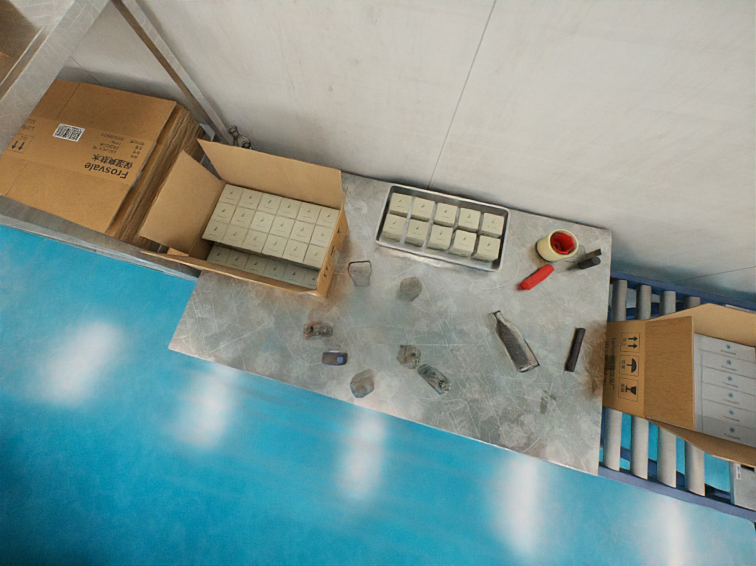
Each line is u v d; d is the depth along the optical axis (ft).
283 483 4.300
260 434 4.484
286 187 2.252
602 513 4.090
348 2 1.419
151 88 2.479
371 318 2.466
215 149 2.066
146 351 4.870
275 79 2.018
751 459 1.791
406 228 2.662
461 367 2.341
